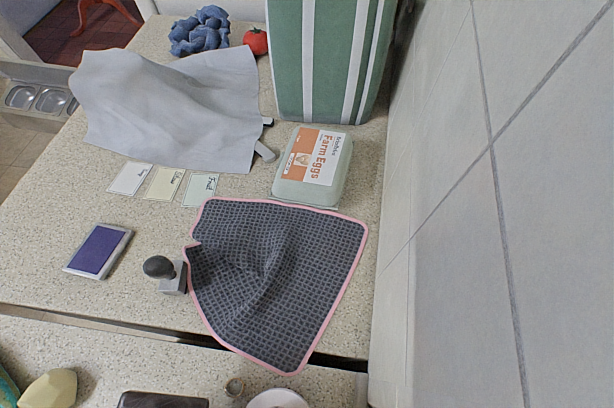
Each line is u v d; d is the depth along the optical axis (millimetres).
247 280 464
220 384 399
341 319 438
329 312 440
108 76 532
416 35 469
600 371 87
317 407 386
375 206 529
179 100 567
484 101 192
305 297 451
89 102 563
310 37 458
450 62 275
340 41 459
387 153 558
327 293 454
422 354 222
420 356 226
